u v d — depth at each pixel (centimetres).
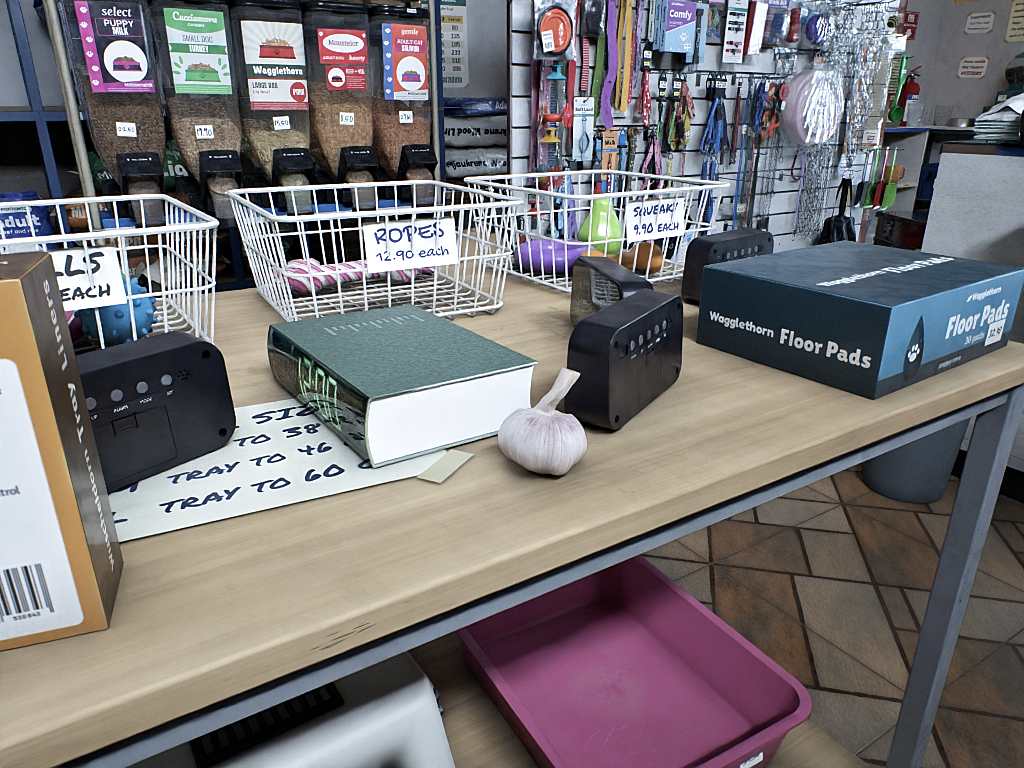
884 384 59.4
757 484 49.5
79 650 31.9
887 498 198.0
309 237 414.7
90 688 29.8
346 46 239.3
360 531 40.9
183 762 56.4
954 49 582.1
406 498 44.3
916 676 86.8
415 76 255.1
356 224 401.6
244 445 50.8
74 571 31.6
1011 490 197.5
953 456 190.6
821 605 155.5
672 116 272.2
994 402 70.6
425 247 74.9
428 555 38.7
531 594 43.1
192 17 213.2
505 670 113.6
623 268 69.2
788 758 98.8
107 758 31.6
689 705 107.0
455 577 37.1
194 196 234.1
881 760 118.6
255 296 91.1
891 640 145.3
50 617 32.0
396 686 63.8
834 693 132.2
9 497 29.7
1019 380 68.1
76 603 32.2
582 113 251.5
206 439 49.0
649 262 93.6
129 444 44.8
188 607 34.6
